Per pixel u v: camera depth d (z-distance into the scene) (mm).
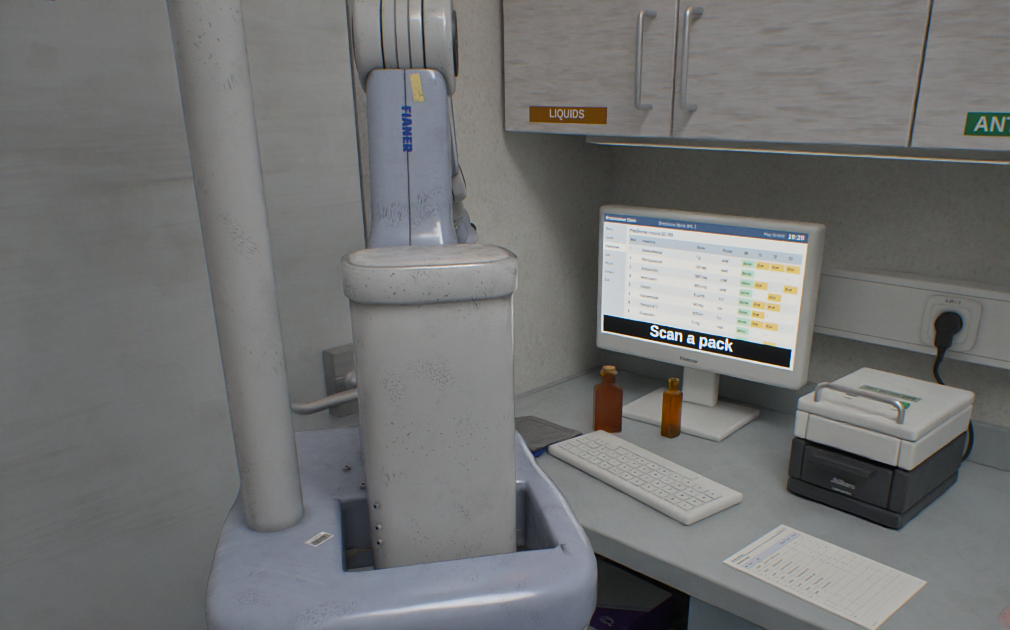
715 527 1191
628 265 1567
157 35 1017
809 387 1560
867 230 1427
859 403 1210
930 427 1149
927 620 981
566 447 1412
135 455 1130
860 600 1014
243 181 634
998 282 1312
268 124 1151
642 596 1688
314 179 1226
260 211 653
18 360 994
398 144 784
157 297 1098
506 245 1580
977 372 1371
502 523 737
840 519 1212
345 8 1193
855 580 1056
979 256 1320
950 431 1217
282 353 704
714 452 1437
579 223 1722
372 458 694
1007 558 1111
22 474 1030
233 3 597
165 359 1127
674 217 1477
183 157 1077
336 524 753
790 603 1014
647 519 1213
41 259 985
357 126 1260
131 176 1036
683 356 1552
